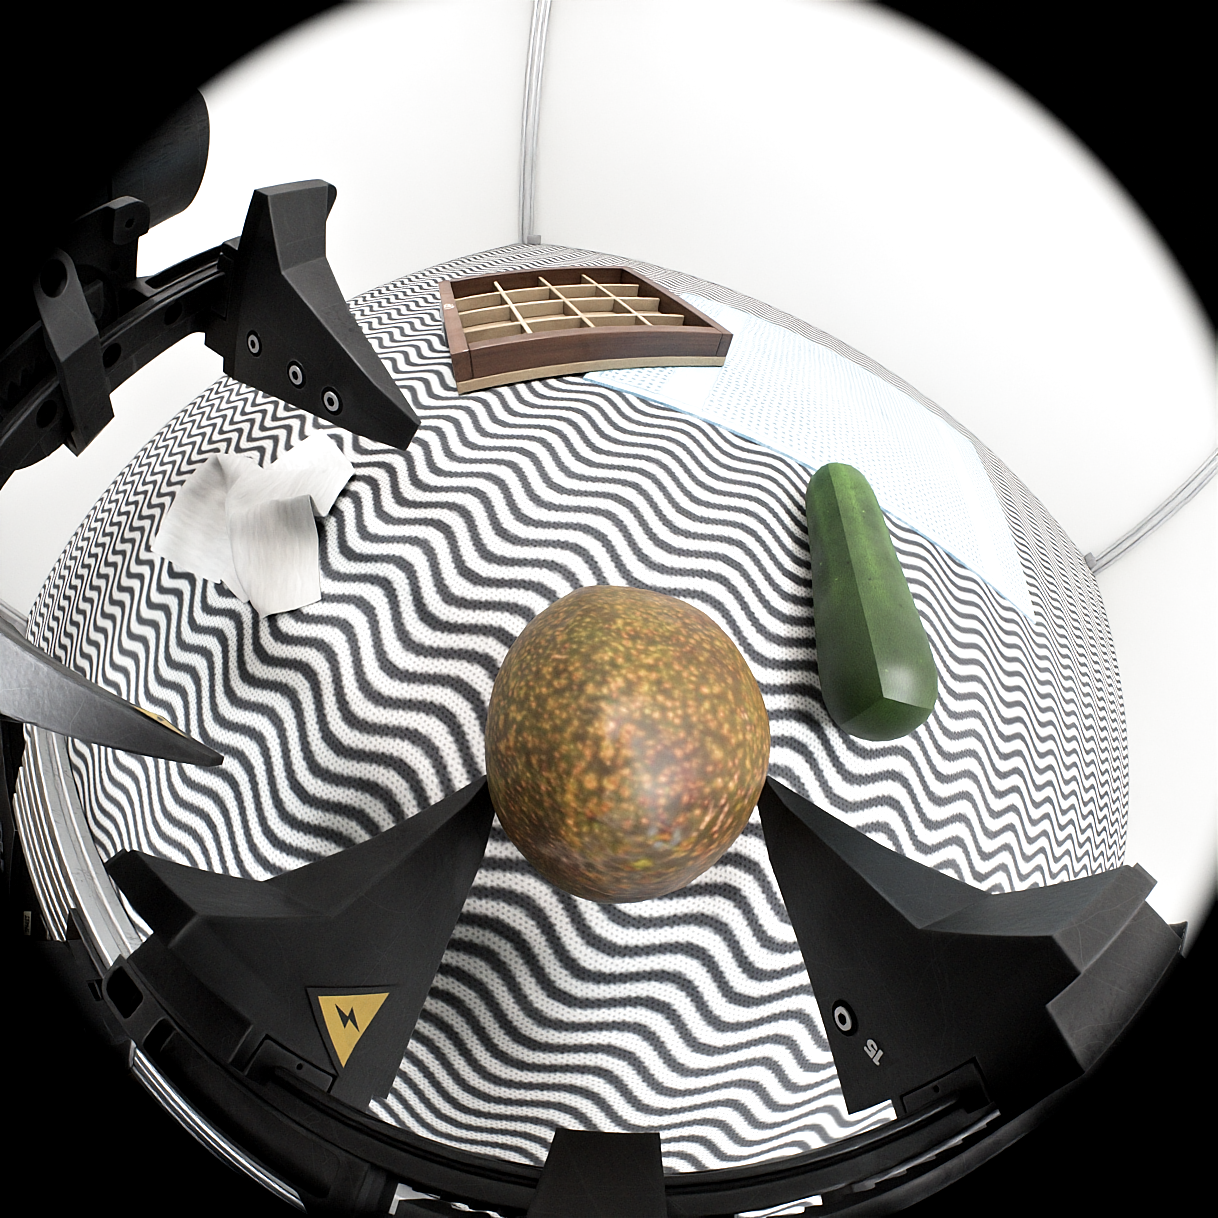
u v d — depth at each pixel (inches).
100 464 5.13
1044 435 10.46
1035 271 5.02
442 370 8.90
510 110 8.50
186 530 5.09
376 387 2.55
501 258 15.73
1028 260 4.89
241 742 4.19
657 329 8.56
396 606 5.65
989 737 5.77
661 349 9.11
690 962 3.80
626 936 3.94
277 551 5.46
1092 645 8.30
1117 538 9.26
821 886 2.05
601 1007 3.39
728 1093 2.58
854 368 13.11
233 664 4.70
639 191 13.08
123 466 6.35
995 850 4.55
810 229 11.09
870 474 8.89
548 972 3.59
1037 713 6.23
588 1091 2.60
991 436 13.12
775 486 8.01
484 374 8.02
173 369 6.58
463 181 11.44
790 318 15.38
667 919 4.09
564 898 4.12
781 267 13.73
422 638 5.48
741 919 4.13
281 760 4.25
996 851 4.54
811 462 8.56
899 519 8.29
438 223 12.82
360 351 2.39
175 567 5.24
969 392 12.45
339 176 6.48
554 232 17.32
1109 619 9.69
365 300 12.20
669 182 11.99
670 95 6.92
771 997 3.51
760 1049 3.03
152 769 3.40
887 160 5.66
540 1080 2.65
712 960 3.82
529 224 17.03
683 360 9.67
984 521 9.42
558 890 4.16
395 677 5.15
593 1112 2.37
